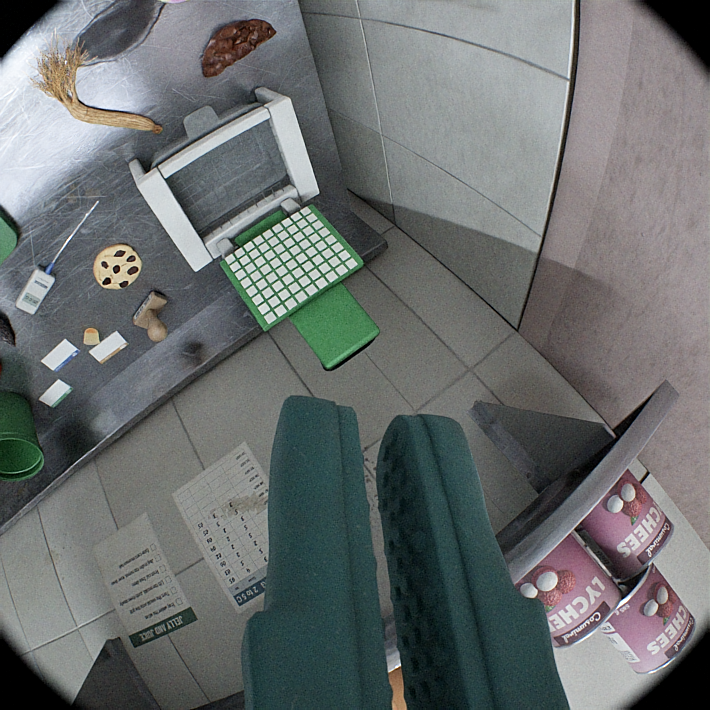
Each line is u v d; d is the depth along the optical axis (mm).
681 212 227
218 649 424
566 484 456
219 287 657
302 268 450
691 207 215
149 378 619
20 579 494
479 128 383
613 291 357
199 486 552
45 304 457
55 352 515
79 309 505
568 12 190
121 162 407
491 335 591
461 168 460
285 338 652
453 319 616
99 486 576
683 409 331
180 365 620
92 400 621
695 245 230
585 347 454
